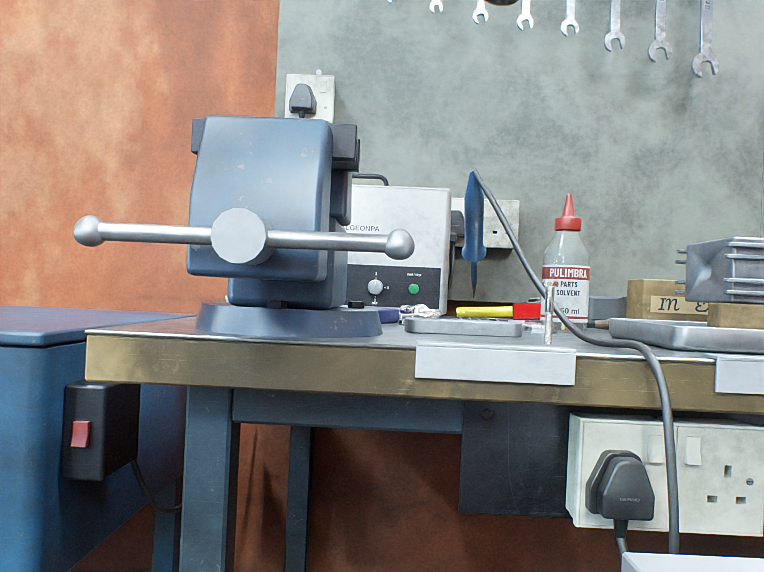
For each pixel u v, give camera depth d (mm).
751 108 1109
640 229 1112
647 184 1112
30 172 1182
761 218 1108
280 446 1168
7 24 1184
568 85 1116
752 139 1109
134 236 380
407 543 1162
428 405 523
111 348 469
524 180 1117
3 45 1184
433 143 1121
